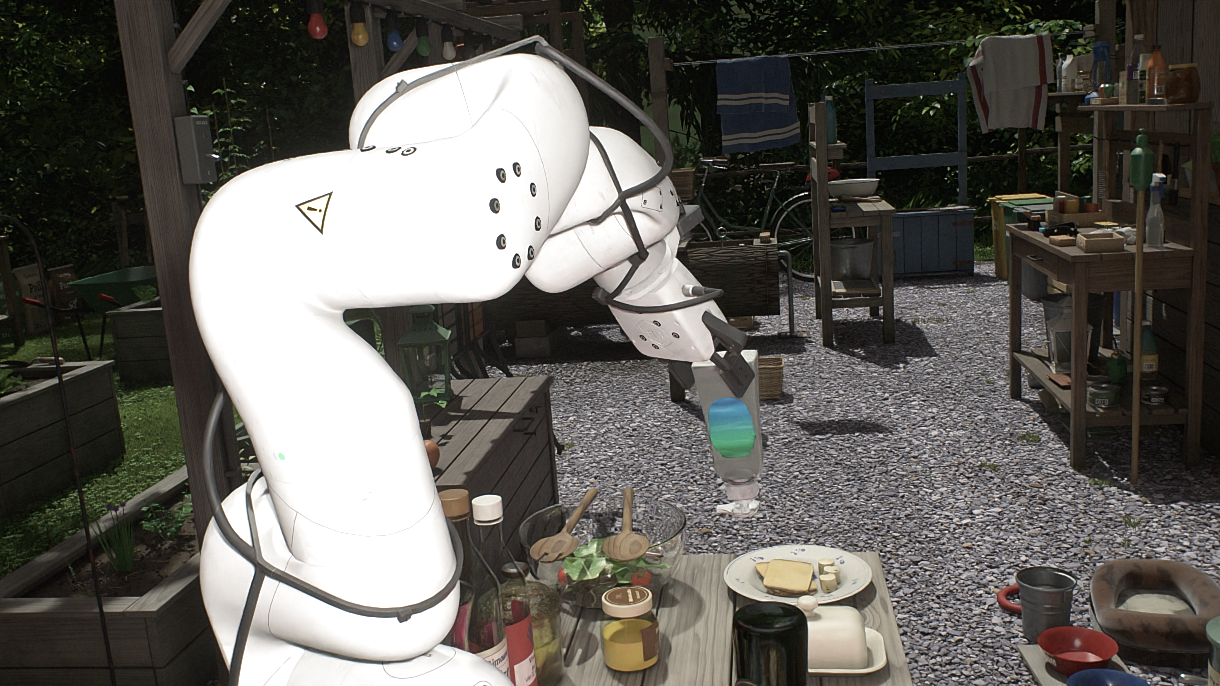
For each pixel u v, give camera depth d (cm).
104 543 332.2
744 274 648.5
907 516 375.8
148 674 273.2
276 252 56.0
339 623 57.9
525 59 63.2
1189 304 391.4
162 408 606.1
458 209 52.7
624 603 126.3
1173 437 439.2
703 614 140.5
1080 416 402.2
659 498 409.5
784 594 141.9
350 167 55.6
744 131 525.9
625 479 434.0
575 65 65.3
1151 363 414.4
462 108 62.7
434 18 341.5
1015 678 265.4
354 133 66.1
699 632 135.7
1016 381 505.1
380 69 366.8
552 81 62.8
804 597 125.9
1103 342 496.5
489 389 362.3
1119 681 248.7
